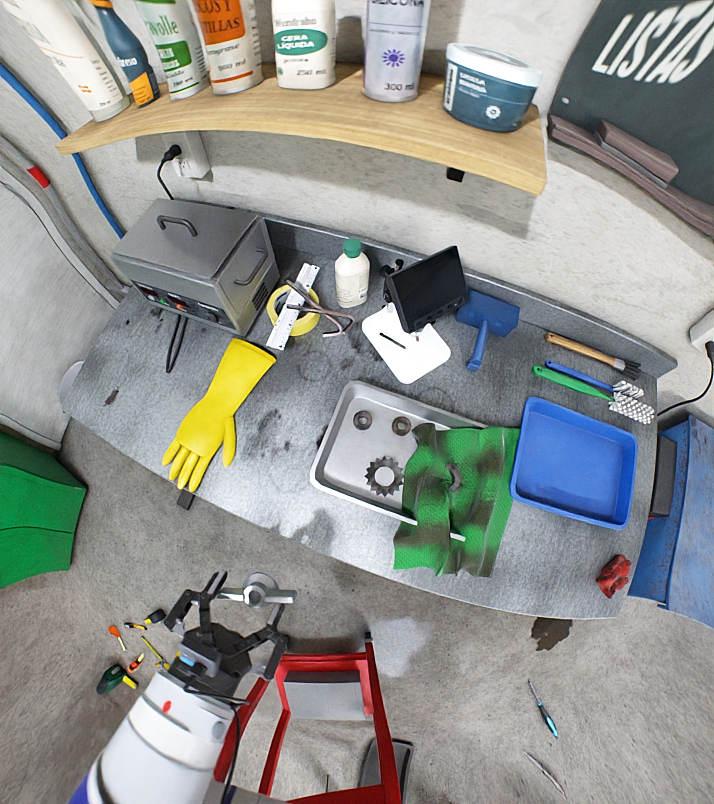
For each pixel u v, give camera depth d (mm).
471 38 238
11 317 841
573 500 512
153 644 1017
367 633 1088
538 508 511
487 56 182
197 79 278
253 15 198
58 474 1126
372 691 663
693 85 197
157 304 631
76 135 312
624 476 514
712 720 899
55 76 395
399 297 430
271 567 1220
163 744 143
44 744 842
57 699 875
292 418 570
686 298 407
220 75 255
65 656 921
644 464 535
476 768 809
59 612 986
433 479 506
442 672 1042
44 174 661
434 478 508
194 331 638
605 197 362
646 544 564
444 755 824
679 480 536
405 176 480
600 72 207
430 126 241
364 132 239
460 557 453
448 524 459
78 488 1175
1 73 406
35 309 1006
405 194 512
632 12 181
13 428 951
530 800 793
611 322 568
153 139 528
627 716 881
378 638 1112
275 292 632
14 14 245
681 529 456
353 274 563
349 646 1099
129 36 232
